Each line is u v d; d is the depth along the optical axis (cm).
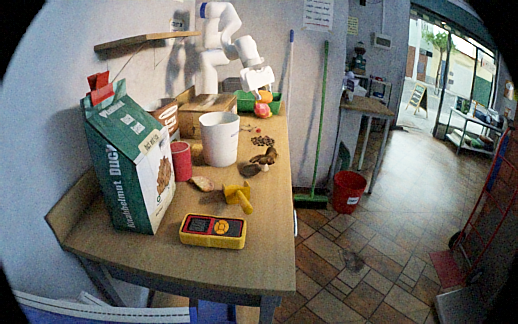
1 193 27.7
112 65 67.0
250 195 70.1
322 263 153.4
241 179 76.8
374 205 206.6
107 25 57.3
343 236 174.7
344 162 216.7
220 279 45.9
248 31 155.2
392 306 119.1
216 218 56.7
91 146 42.5
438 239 164.5
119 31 65.1
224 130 75.1
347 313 119.5
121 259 47.0
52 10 31.3
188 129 99.2
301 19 147.4
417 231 175.2
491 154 312.5
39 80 36.1
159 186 54.1
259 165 82.2
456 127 366.7
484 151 316.0
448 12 254.1
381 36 301.6
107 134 42.9
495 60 269.0
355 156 287.4
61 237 46.8
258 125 116.2
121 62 71.9
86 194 59.1
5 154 28.7
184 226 53.8
